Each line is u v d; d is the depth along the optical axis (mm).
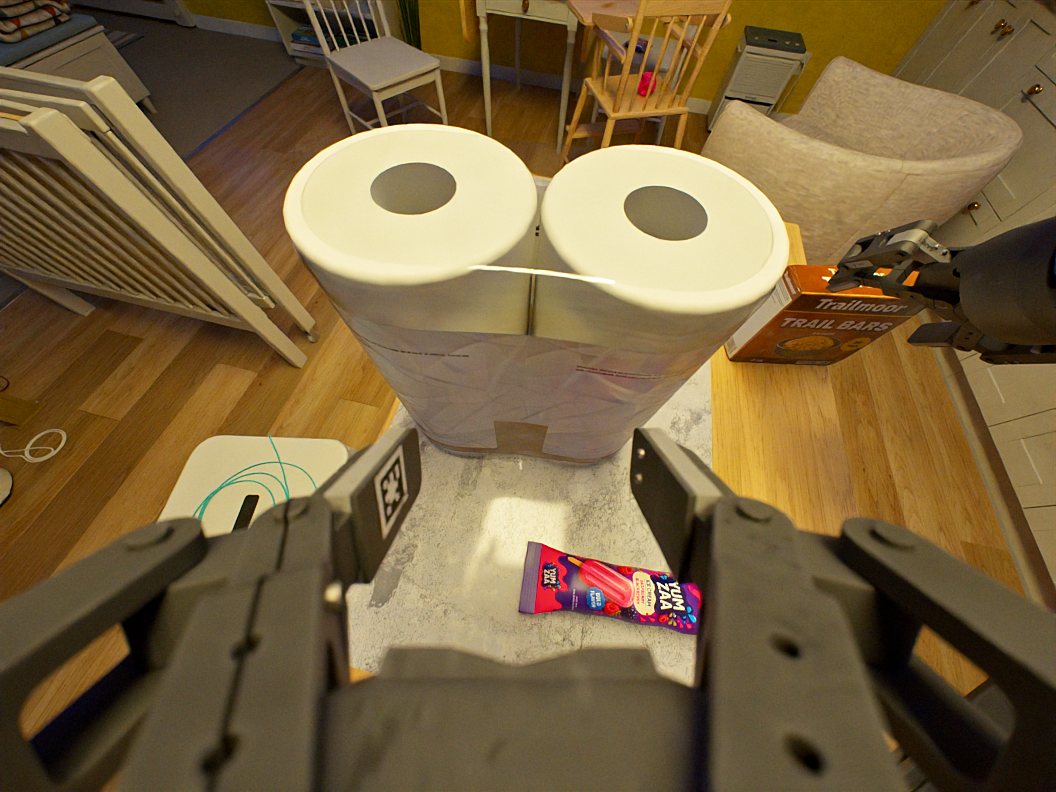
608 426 259
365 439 1284
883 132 1540
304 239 149
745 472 396
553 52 2453
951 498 1281
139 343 1431
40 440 1228
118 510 1134
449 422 281
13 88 754
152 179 829
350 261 144
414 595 324
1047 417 1142
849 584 52
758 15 2081
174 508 558
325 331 1500
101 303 1515
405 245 149
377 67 1705
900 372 1538
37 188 786
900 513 1246
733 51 2238
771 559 50
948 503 1272
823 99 1657
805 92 2327
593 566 319
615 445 313
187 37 2750
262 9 2634
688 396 437
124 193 758
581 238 156
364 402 1353
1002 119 1248
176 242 876
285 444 615
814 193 1233
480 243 152
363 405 1347
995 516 1257
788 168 1248
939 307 250
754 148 1303
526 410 252
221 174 1969
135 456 1217
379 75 1667
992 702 286
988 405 1303
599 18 1298
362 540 70
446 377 210
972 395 1413
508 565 339
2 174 775
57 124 645
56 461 1197
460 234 154
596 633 317
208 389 1349
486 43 1818
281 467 592
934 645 1062
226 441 613
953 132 1344
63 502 1138
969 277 216
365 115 2330
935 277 240
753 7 2059
